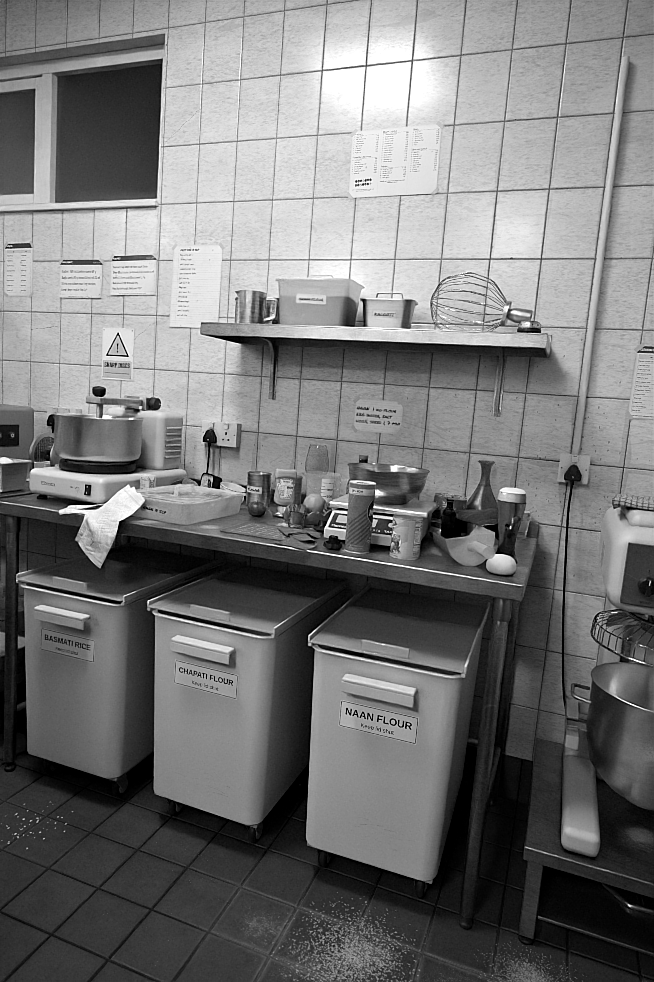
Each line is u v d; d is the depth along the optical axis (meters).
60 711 1.977
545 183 1.957
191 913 1.602
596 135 1.897
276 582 2.167
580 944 1.599
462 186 2.042
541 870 1.552
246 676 1.725
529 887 1.566
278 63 2.212
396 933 1.589
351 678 1.580
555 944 1.593
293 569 2.379
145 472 2.156
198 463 2.477
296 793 2.127
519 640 2.117
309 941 1.546
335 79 2.149
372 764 1.627
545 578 2.069
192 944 1.512
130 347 2.529
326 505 2.067
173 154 2.385
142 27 2.379
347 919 1.621
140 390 2.536
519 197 1.986
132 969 1.437
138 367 2.529
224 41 2.273
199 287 2.399
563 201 1.945
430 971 1.489
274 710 1.773
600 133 1.893
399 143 2.095
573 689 1.670
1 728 2.385
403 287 2.137
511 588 1.466
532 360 2.019
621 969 1.536
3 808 1.941
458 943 1.573
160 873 1.727
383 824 1.638
